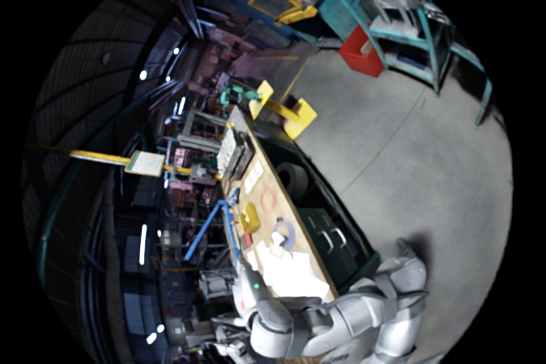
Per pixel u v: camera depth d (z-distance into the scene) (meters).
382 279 0.105
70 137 1.083
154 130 9.910
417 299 0.078
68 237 0.420
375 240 0.919
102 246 3.950
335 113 1.387
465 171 0.328
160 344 2.787
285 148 1.395
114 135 1.414
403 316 0.075
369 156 1.061
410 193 0.738
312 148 1.631
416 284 0.081
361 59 0.830
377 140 0.998
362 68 0.972
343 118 1.301
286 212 0.655
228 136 1.009
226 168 0.975
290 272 0.564
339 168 1.313
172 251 2.773
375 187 0.995
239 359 0.225
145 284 4.788
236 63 6.770
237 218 1.081
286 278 0.576
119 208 6.449
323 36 1.312
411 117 0.713
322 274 0.444
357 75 1.123
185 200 6.763
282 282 0.591
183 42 5.124
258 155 0.942
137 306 3.627
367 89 1.046
